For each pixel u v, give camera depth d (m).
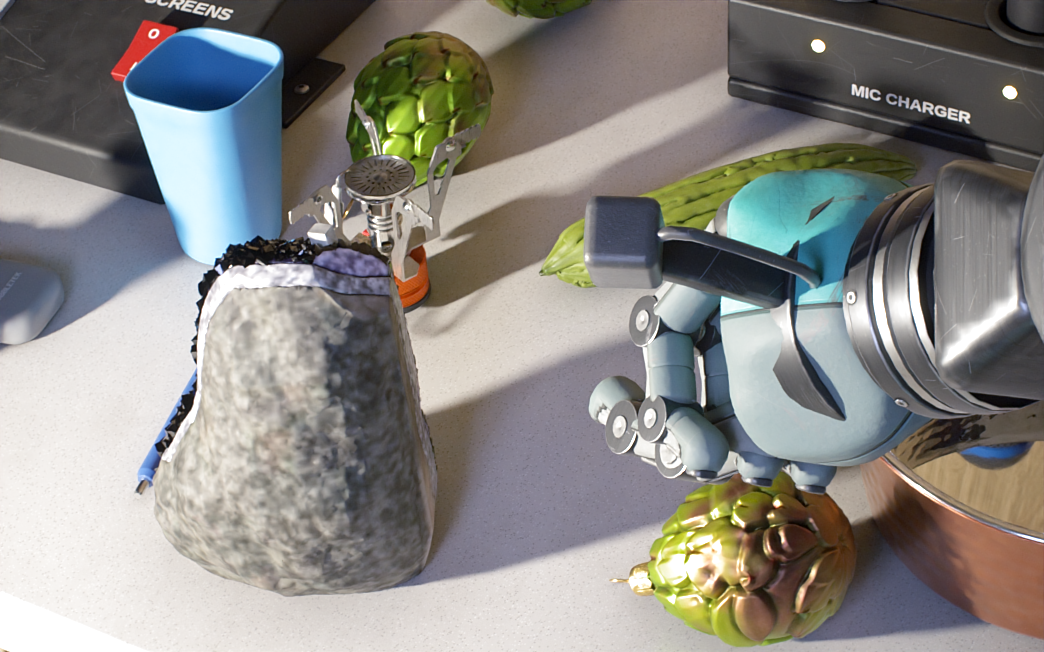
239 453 0.802
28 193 1.078
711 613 0.793
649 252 0.509
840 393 0.544
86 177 1.079
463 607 0.850
